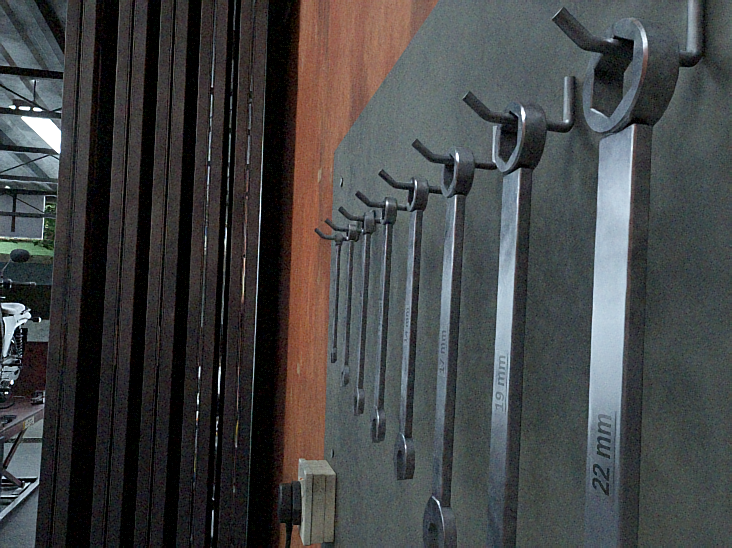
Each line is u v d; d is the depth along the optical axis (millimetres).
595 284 215
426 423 490
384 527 597
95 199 1995
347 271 679
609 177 212
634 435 196
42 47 4245
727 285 204
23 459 6830
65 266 1876
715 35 214
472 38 430
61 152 1888
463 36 447
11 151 6001
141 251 2221
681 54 214
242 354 1958
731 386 201
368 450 673
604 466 202
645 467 239
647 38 196
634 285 198
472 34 430
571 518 286
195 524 1907
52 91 4973
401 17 798
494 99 389
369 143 733
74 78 1907
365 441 689
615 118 207
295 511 859
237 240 1972
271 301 2517
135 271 1914
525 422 332
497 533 276
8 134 6020
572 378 290
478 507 387
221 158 1974
